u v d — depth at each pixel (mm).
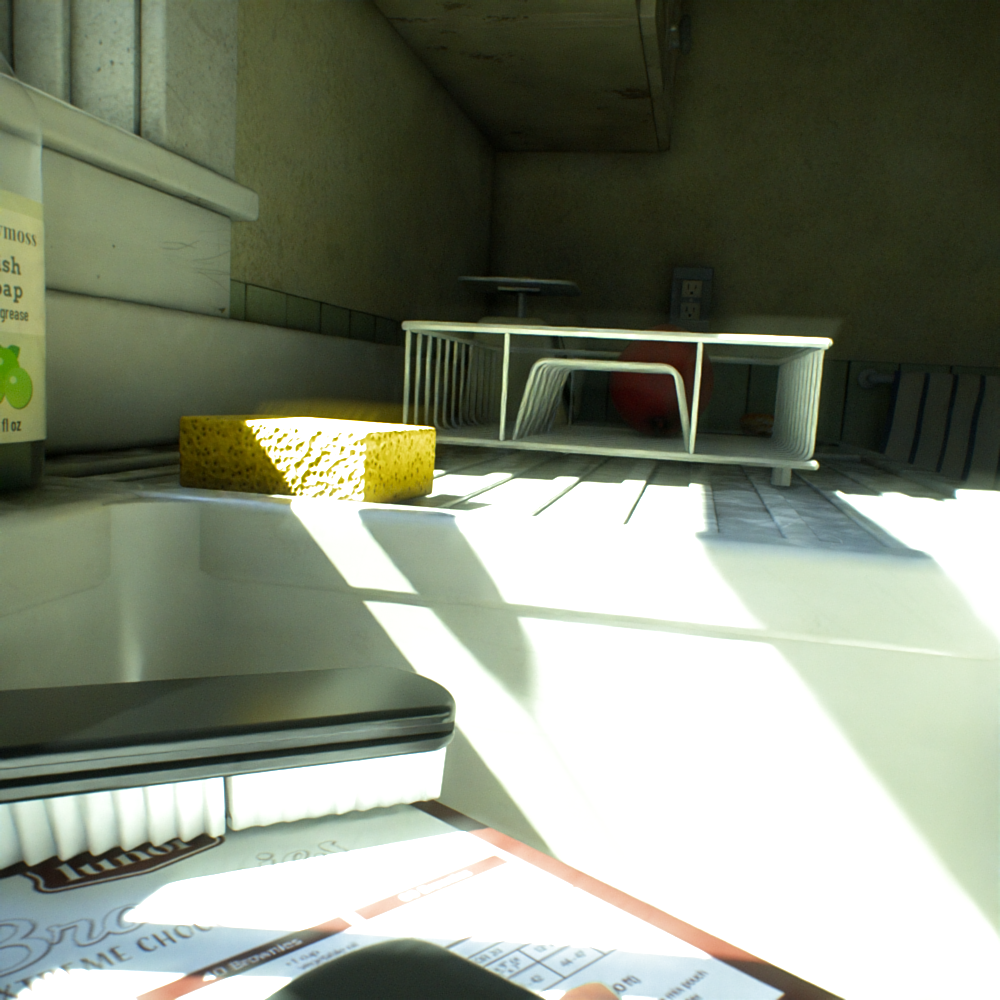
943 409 1522
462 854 274
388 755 289
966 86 1535
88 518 384
